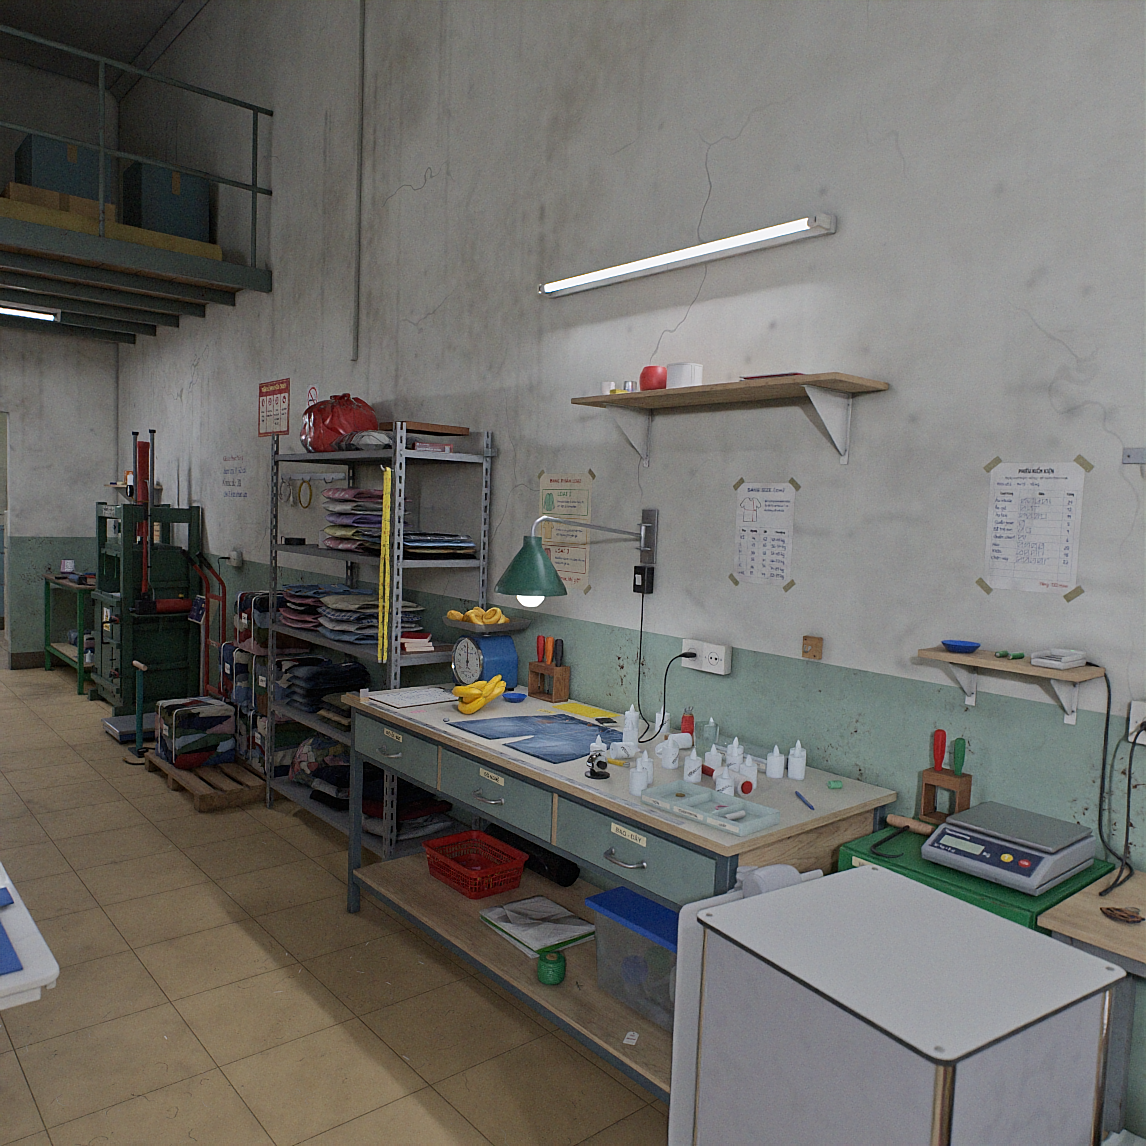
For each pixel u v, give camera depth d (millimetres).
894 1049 1151
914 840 2089
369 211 4484
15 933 1574
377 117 4408
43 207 4842
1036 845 1854
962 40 2230
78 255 4728
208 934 3148
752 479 2738
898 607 2385
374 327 4467
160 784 4744
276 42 5280
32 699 6535
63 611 7771
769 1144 1334
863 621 2464
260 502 5578
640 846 2194
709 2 2831
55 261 5166
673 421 2977
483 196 3756
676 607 2981
